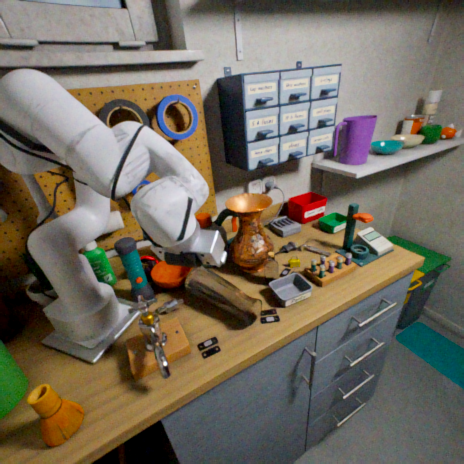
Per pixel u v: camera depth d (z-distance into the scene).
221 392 0.562
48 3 0.641
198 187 0.383
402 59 1.086
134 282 0.674
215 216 0.968
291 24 0.807
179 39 0.723
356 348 0.835
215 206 0.924
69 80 0.615
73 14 0.648
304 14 0.814
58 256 0.505
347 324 0.727
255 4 0.736
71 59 0.566
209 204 0.908
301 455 1.082
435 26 1.087
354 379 0.950
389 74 1.086
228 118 0.778
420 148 1.097
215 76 0.762
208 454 0.648
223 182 0.923
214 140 0.842
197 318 0.639
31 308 0.735
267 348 0.555
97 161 0.339
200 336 0.591
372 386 1.093
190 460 0.616
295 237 0.925
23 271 0.719
